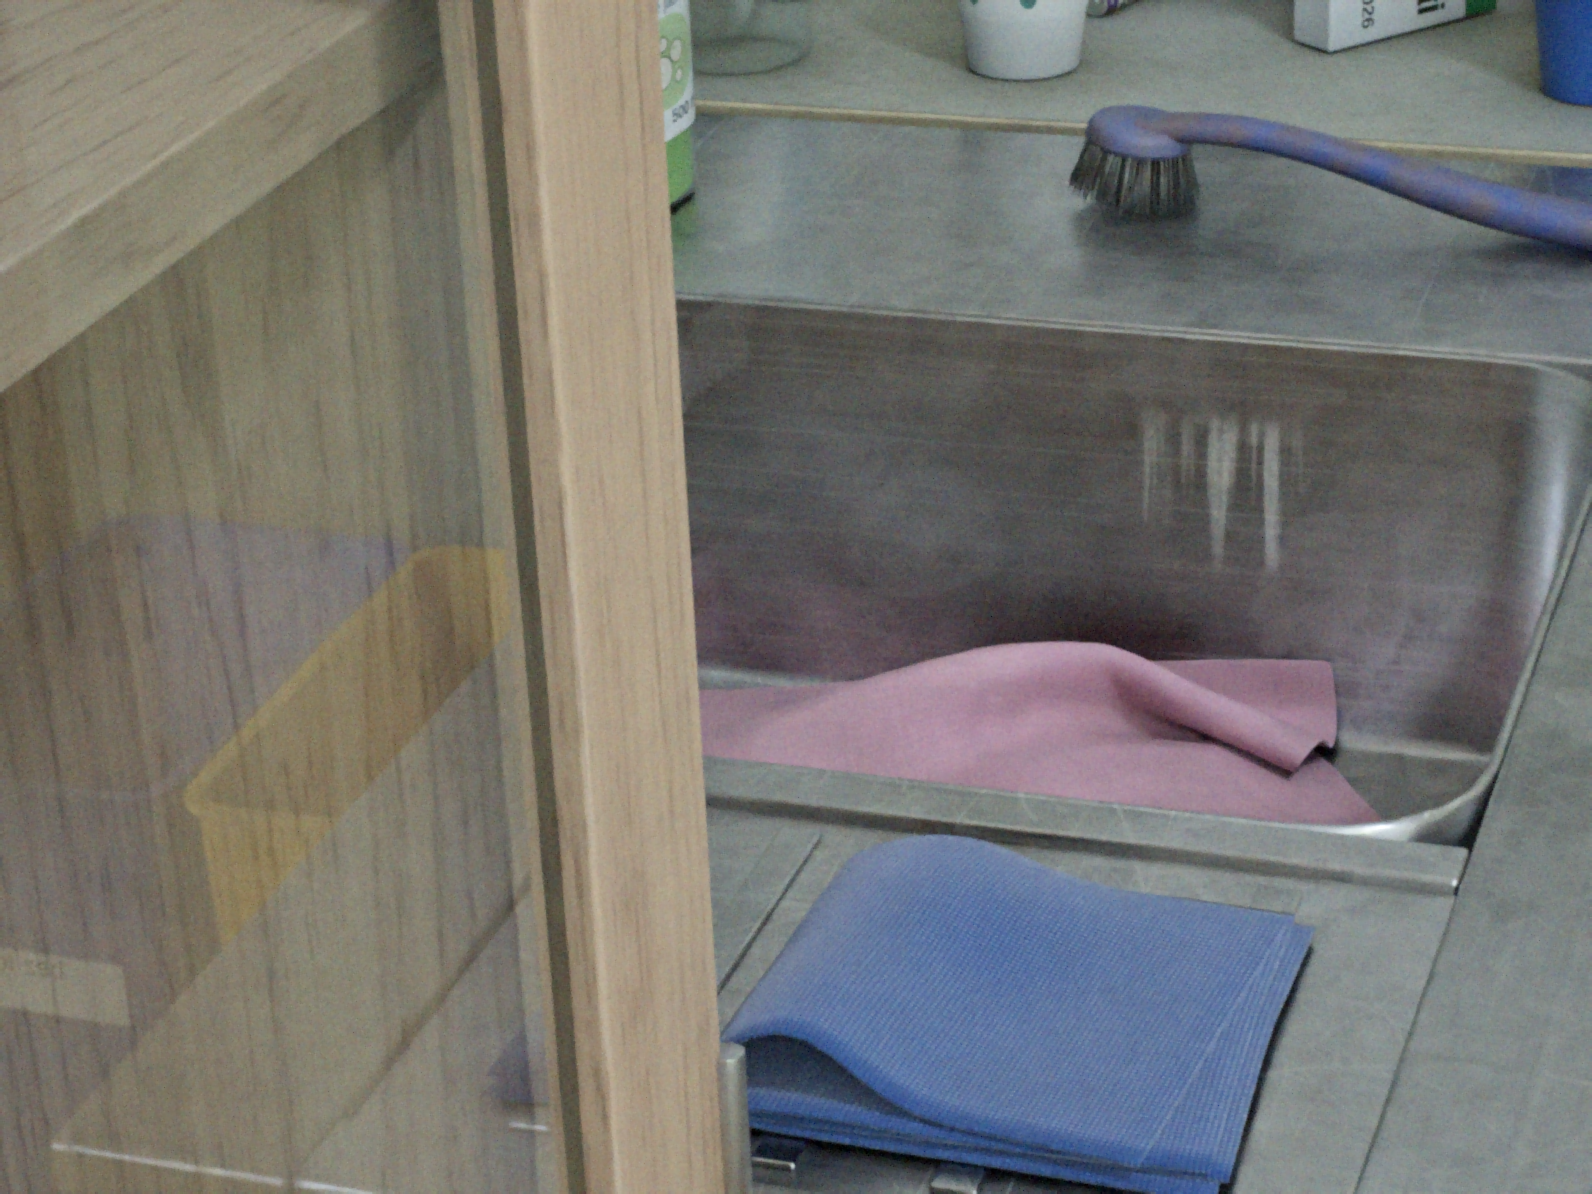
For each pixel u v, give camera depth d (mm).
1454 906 1003
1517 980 966
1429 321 1385
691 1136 784
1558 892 1006
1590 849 1026
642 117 701
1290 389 1379
